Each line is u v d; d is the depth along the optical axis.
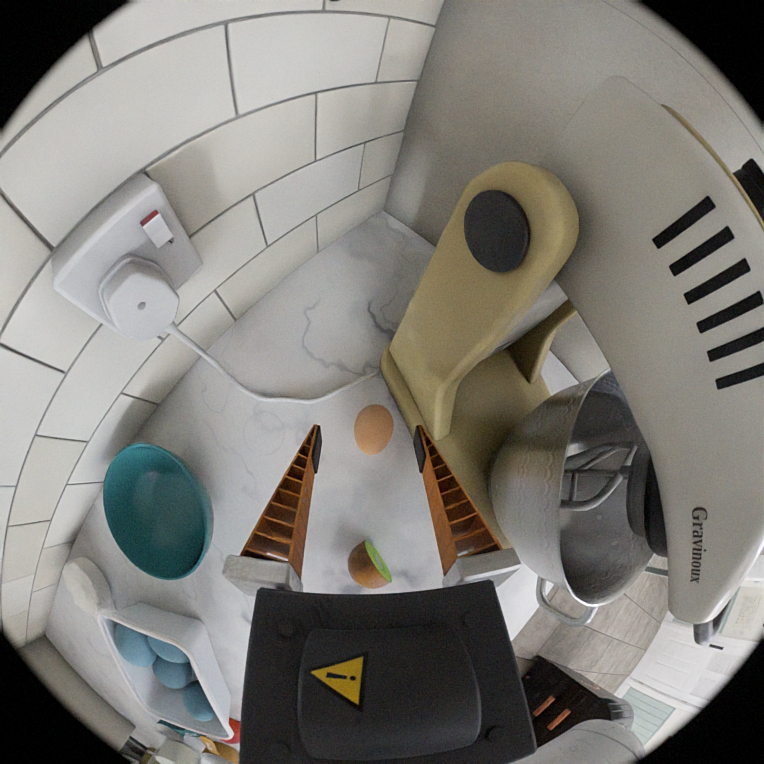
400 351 0.265
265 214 0.213
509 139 0.189
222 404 0.279
